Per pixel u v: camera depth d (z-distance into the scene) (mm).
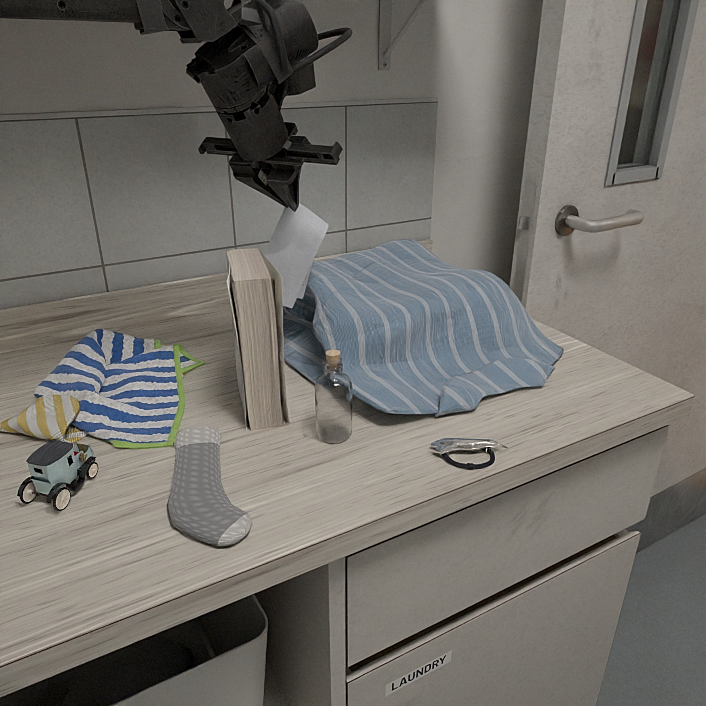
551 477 719
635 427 730
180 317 982
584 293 1186
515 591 800
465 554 694
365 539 570
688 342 1466
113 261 908
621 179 1111
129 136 854
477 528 686
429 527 643
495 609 771
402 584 657
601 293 1214
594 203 1103
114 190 871
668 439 1601
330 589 605
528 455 655
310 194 1021
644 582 1681
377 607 651
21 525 558
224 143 688
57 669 457
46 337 893
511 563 748
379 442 677
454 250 1222
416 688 751
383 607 656
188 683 627
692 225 1290
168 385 778
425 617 702
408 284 845
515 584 830
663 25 1081
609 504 811
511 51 1110
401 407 700
